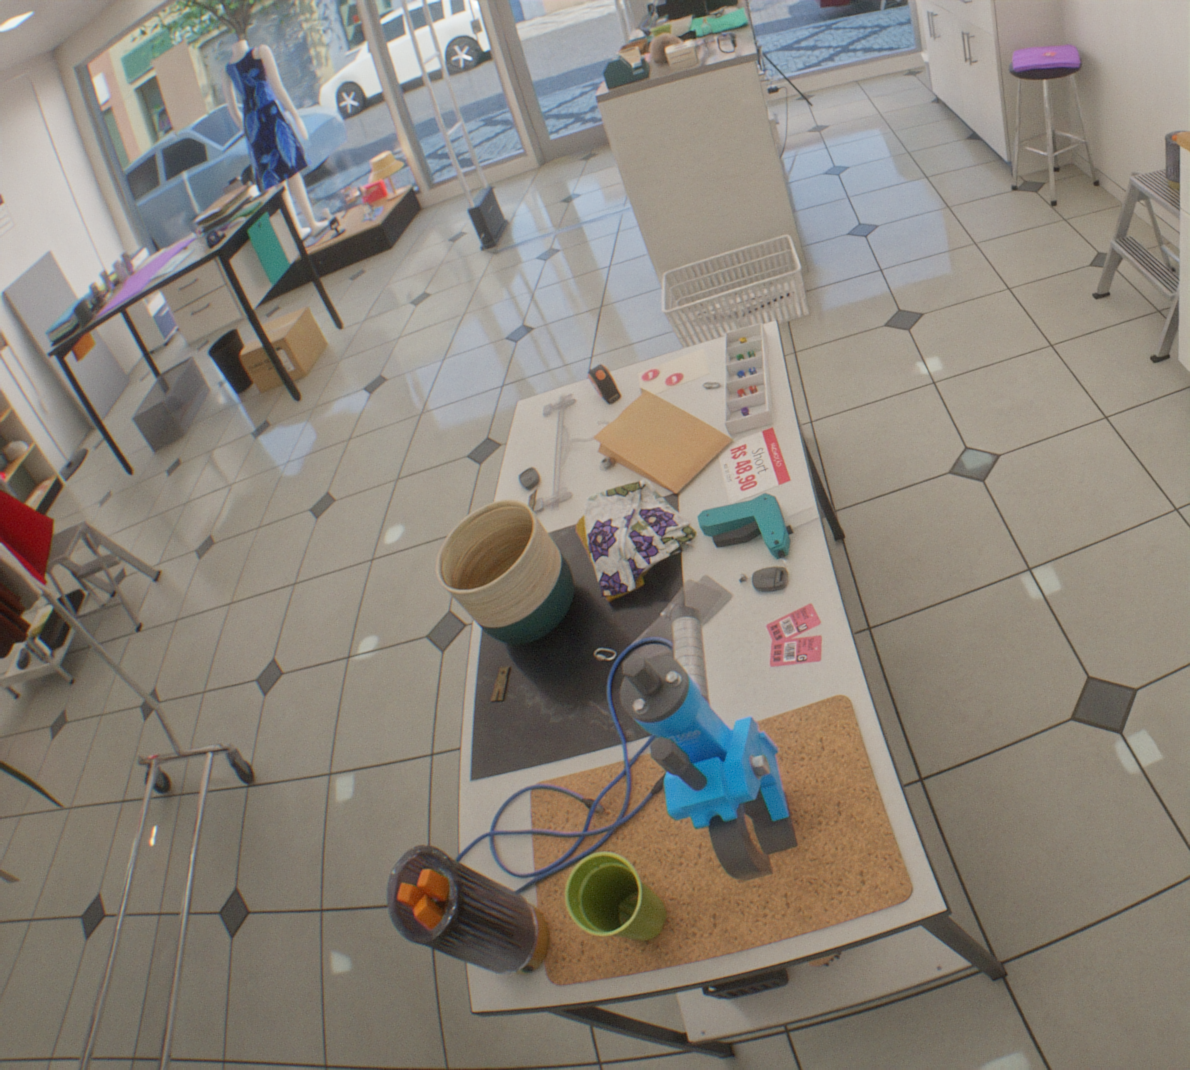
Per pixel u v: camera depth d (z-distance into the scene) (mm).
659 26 2760
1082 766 1329
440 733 1242
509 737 720
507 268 3191
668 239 2606
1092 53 3146
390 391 2365
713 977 526
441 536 1761
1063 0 3247
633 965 516
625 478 1129
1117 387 2287
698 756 571
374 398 2326
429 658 1410
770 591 947
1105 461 2031
